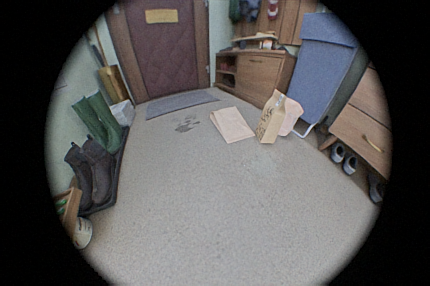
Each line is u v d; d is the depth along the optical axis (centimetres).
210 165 39.4
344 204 23.4
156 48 67.6
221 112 59.3
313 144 49.1
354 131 24.5
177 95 103.2
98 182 24.6
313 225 21.4
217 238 22.0
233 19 68.8
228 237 22.2
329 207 24.2
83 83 34.3
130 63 64.1
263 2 43.8
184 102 86.7
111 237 17.5
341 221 19.6
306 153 44.0
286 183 33.2
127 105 61.5
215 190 32.2
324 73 29.5
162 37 63.2
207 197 30.5
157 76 85.4
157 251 18.1
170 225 23.6
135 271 13.2
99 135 39.5
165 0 41.2
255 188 32.5
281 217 25.0
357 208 20.6
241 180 34.9
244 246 20.3
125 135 49.4
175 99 94.3
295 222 23.2
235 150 45.3
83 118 30.0
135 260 15.2
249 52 59.8
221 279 14.6
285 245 19.2
